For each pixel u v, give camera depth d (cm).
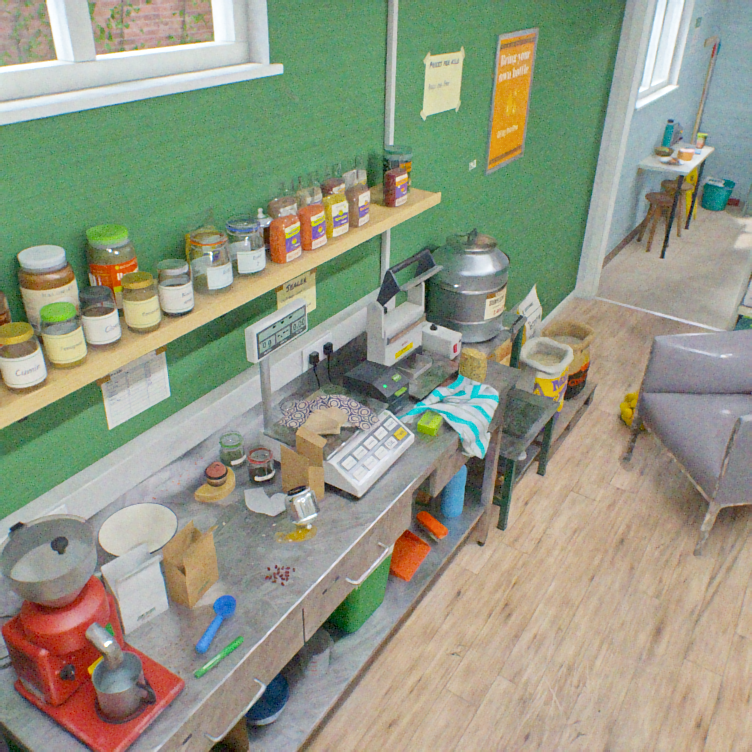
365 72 234.5
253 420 236.1
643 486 349.0
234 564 182.0
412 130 270.3
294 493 189.5
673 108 632.3
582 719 242.9
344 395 230.4
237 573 179.5
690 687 254.6
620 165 489.1
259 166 205.3
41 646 135.9
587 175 475.6
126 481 189.3
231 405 217.4
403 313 259.2
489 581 294.6
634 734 238.8
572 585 293.8
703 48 662.9
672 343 327.7
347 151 239.2
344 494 206.1
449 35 272.4
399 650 264.8
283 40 198.2
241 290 177.5
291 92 207.3
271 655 169.8
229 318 214.0
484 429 244.7
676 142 634.7
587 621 278.3
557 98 387.4
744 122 721.8
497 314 300.7
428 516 286.0
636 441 380.8
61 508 172.1
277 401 244.5
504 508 314.0
